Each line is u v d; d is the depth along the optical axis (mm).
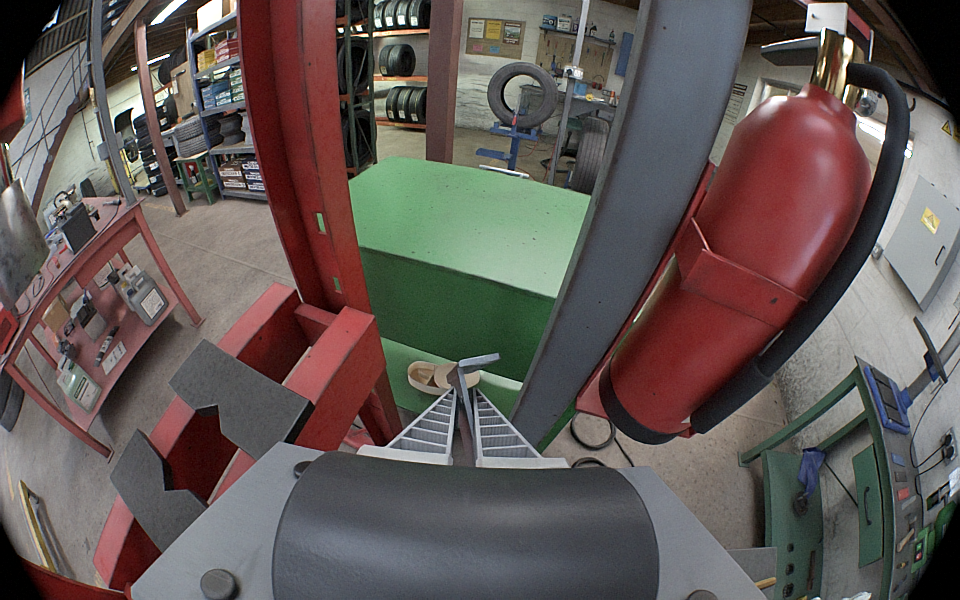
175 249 1970
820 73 57
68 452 602
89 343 970
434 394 1168
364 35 3200
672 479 1126
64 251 583
